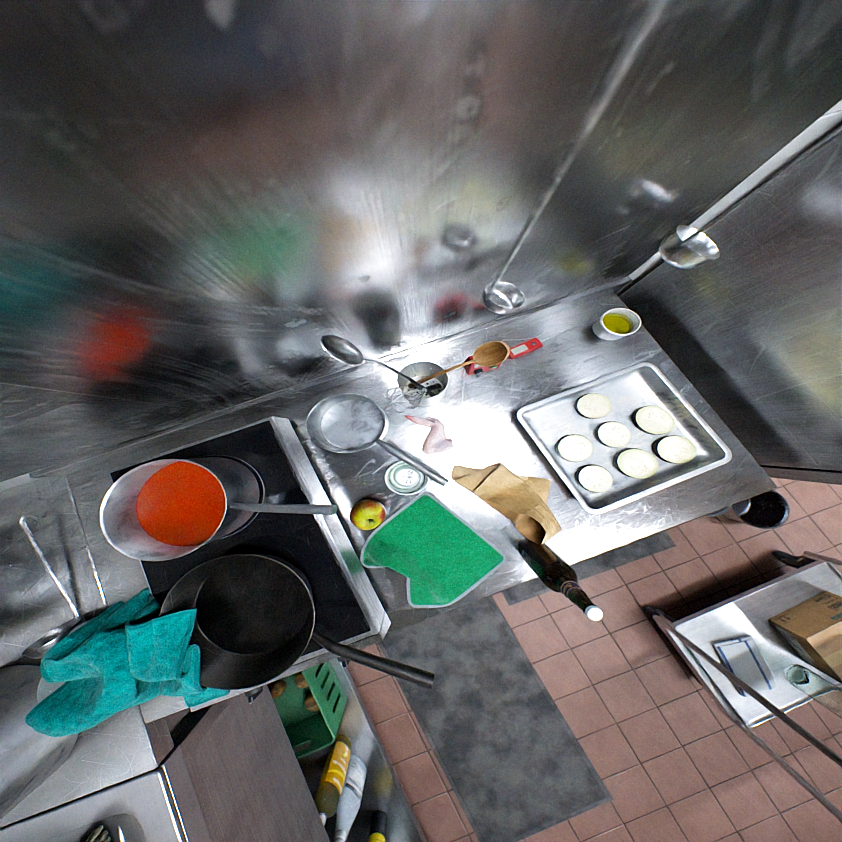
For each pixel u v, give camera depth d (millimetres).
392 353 641
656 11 129
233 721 715
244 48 138
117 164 164
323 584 518
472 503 623
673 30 193
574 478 628
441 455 646
